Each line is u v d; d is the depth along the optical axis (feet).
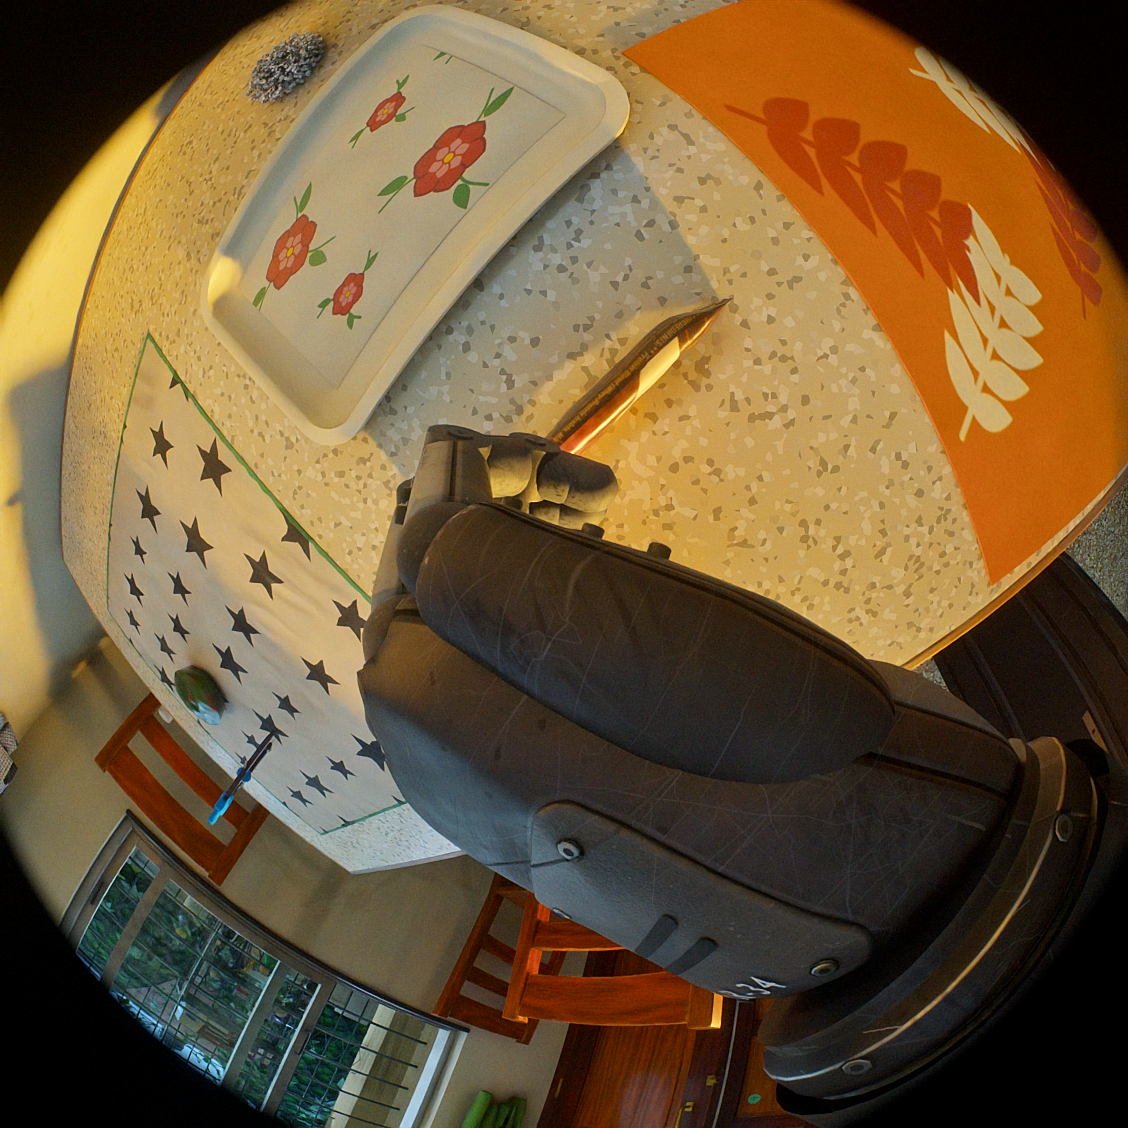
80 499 1.285
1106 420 0.474
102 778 2.271
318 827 1.893
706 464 0.776
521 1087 2.827
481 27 0.404
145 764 2.712
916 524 0.728
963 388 0.588
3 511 0.956
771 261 0.597
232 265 0.723
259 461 0.964
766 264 0.601
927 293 0.536
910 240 0.501
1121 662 0.727
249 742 1.647
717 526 0.822
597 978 1.852
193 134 0.543
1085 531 2.501
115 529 1.269
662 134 0.526
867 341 0.615
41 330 0.706
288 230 0.680
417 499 0.195
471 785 0.172
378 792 1.516
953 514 0.698
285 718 1.444
